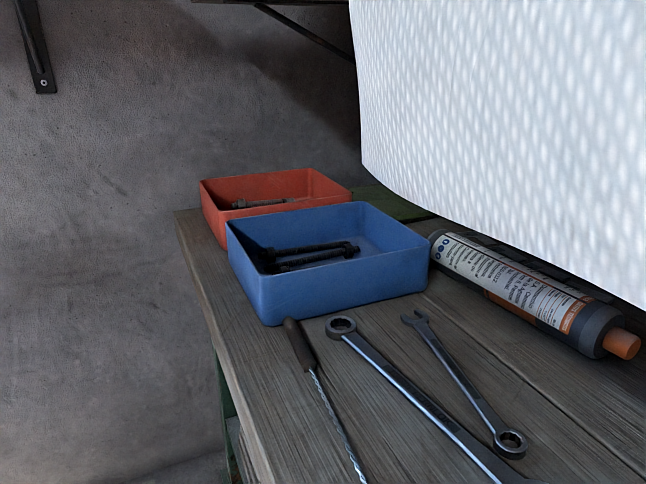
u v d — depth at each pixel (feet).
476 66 0.444
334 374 1.317
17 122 2.281
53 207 2.485
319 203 2.164
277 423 1.150
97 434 3.100
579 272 0.393
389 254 1.599
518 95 0.407
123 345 2.937
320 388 1.236
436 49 0.489
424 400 1.185
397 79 0.567
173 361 3.123
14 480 2.986
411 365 1.352
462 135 0.484
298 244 2.075
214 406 3.397
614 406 1.195
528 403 1.208
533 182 0.415
